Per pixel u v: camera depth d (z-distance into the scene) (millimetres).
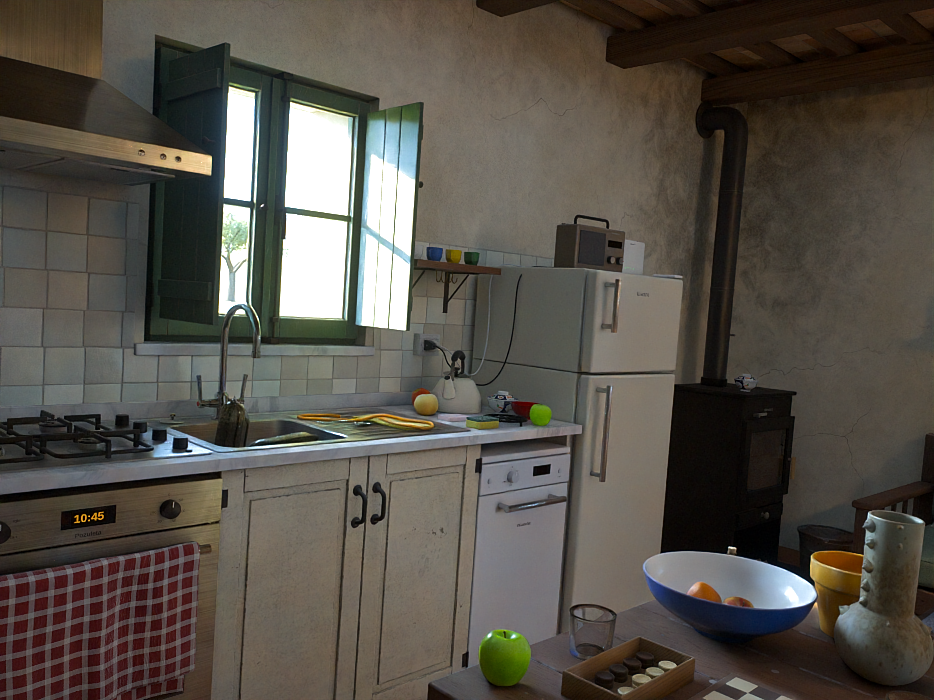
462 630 2563
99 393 2299
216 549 1925
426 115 3030
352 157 2864
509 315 3119
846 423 4252
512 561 2699
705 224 4457
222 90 2137
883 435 4123
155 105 2350
